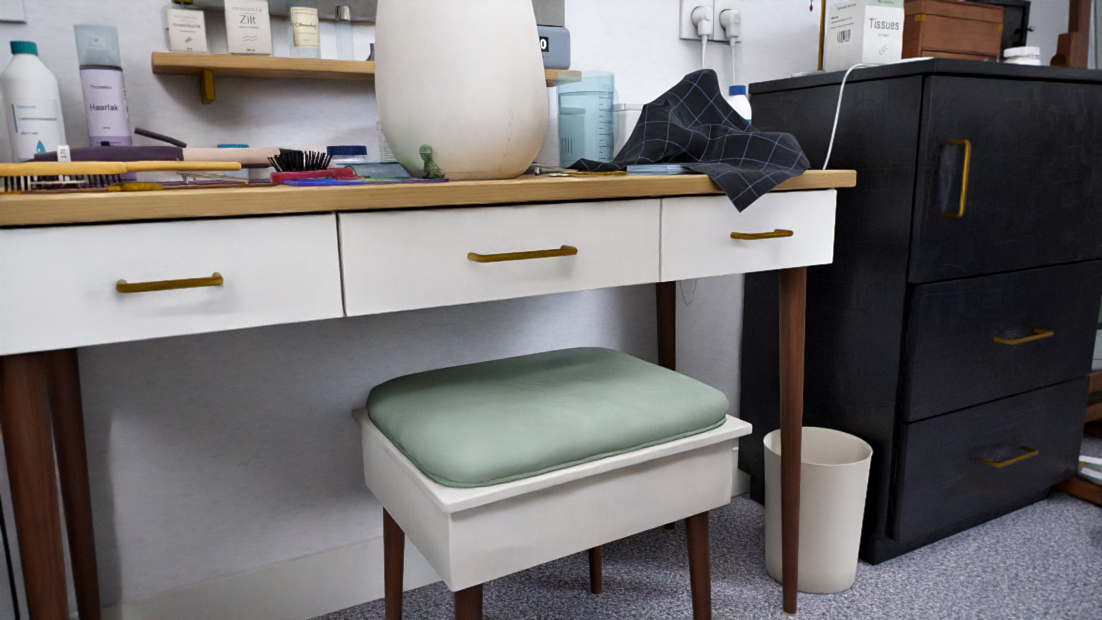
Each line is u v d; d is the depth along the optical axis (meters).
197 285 0.685
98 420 1.099
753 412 1.649
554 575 1.418
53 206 0.642
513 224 0.864
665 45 1.447
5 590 1.081
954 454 1.404
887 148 1.278
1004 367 1.432
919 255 1.255
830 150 1.358
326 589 1.300
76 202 0.650
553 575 1.418
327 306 0.780
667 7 1.434
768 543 1.394
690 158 1.134
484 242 0.851
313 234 0.760
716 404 0.983
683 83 1.173
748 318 1.629
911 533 1.383
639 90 1.437
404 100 0.855
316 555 1.281
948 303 1.315
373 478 1.076
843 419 1.429
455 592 0.878
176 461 1.160
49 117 0.934
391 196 0.779
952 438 1.392
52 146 0.940
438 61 0.831
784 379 1.194
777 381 1.573
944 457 1.390
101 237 0.673
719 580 1.392
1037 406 1.512
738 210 0.964
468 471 0.812
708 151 1.134
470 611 0.874
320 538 1.292
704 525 1.047
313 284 0.769
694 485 1.000
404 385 1.031
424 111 0.848
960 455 1.414
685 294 1.578
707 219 0.997
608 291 1.484
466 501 0.801
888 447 1.345
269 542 1.251
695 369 1.627
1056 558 1.447
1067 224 1.448
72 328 0.675
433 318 1.319
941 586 1.360
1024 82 1.307
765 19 1.551
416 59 0.837
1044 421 1.535
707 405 0.972
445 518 0.828
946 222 1.273
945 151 1.239
